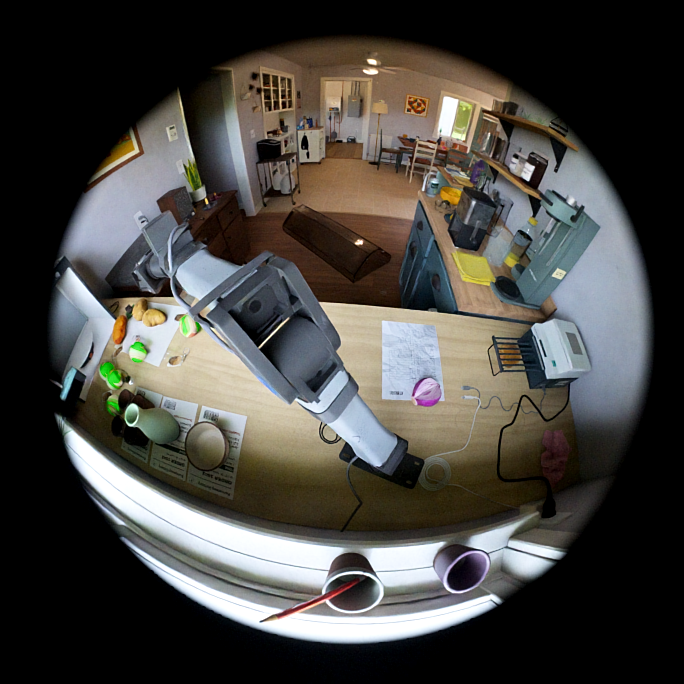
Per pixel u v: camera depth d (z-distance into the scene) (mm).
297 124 3180
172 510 201
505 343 571
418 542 214
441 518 386
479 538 204
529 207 738
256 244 2257
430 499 414
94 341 563
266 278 180
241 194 2332
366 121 3422
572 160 382
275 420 503
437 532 339
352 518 392
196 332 603
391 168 3974
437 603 131
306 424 504
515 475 426
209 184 2352
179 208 1032
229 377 552
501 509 380
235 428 482
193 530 191
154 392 502
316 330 219
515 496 394
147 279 324
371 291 1921
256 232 2393
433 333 654
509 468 439
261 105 1755
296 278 192
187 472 404
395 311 691
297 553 199
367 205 2813
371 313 682
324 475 443
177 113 744
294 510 394
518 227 854
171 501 209
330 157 4315
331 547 208
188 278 224
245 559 183
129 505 180
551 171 521
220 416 494
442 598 140
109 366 480
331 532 360
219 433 458
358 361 597
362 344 625
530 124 398
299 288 196
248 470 433
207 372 554
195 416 485
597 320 438
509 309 704
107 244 695
